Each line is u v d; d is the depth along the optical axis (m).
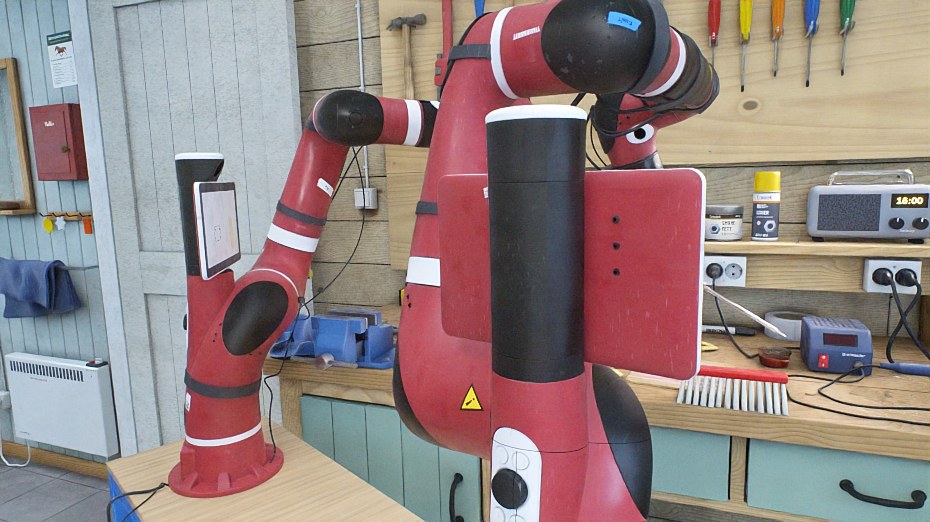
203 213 0.974
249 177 1.888
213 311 1.068
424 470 1.306
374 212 1.944
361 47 1.868
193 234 1.047
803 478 1.015
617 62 0.605
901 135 1.352
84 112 2.146
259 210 1.893
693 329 0.442
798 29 1.398
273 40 1.770
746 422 1.013
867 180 1.415
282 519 0.978
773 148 1.453
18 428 2.732
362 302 2.012
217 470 1.078
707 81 0.838
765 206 1.397
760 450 1.035
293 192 1.244
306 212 1.247
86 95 2.129
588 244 0.481
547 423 0.474
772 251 1.360
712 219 1.446
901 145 1.355
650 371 0.467
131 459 1.206
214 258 1.027
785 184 1.481
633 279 0.461
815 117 1.411
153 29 1.935
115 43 1.984
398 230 1.885
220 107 1.888
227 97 1.873
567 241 0.461
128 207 2.071
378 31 1.844
